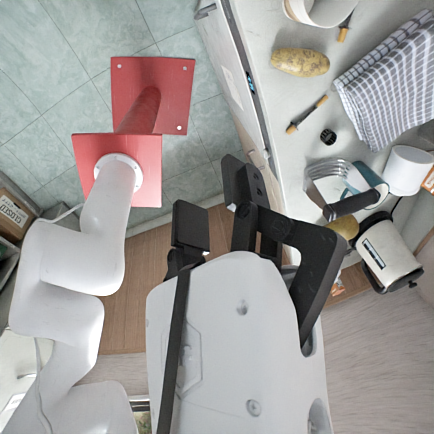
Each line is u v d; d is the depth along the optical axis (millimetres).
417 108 294
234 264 81
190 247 159
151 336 114
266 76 307
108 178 426
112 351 1043
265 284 72
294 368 61
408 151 397
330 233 76
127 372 944
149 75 998
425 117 302
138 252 1524
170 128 1225
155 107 856
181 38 899
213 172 1496
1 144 1069
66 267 268
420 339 638
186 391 76
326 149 415
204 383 70
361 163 430
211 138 1319
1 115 964
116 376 941
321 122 372
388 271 507
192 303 93
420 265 448
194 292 94
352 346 710
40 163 1218
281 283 77
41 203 1438
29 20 748
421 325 660
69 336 279
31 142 1107
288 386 56
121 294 1315
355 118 337
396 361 623
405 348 636
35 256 247
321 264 75
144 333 1076
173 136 1275
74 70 901
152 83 1030
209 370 71
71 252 276
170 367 82
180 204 170
